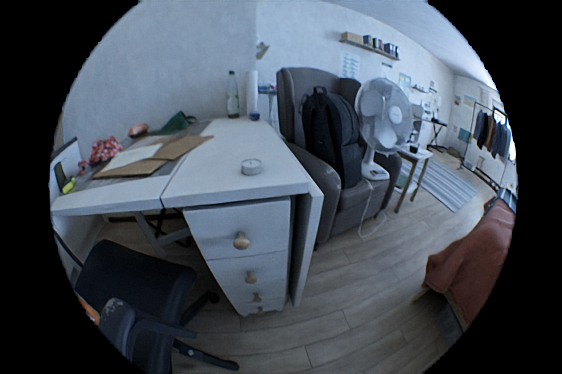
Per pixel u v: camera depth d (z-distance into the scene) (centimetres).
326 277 85.6
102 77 49.7
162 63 65.4
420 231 109.8
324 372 40.2
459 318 27.2
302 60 210.7
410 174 111.5
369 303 68.9
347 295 74.9
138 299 26.0
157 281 32.2
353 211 93.7
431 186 171.6
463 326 21.2
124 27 35.3
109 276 27.6
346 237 111.2
